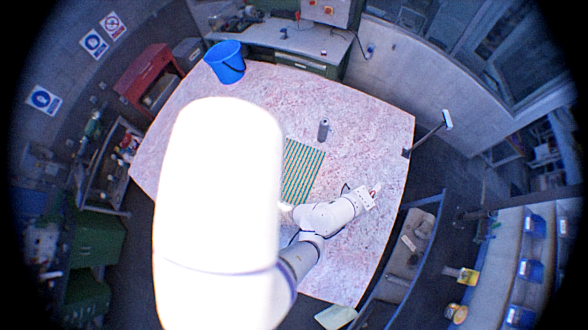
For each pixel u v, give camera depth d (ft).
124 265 4.565
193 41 5.700
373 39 4.213
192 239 0.354
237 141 0.461
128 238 5.020
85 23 1.665
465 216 2.353
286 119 3.551
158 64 4.422
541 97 1.482
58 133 2.209
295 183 3.130
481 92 3.071
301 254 1.272
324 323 3.988
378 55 4.664
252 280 0.397
